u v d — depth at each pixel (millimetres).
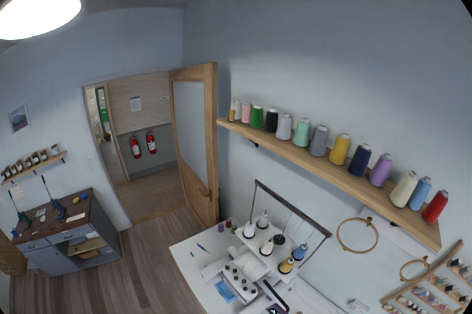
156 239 1812
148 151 2934
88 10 514
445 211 148
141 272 1343
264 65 679
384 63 270
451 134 128
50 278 625
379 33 233
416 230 166
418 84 196
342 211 548
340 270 574
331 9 316
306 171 671
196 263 949
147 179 2960
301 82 560
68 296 609
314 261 728
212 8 807
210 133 985
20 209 577
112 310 785
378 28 226
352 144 463
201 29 1001
